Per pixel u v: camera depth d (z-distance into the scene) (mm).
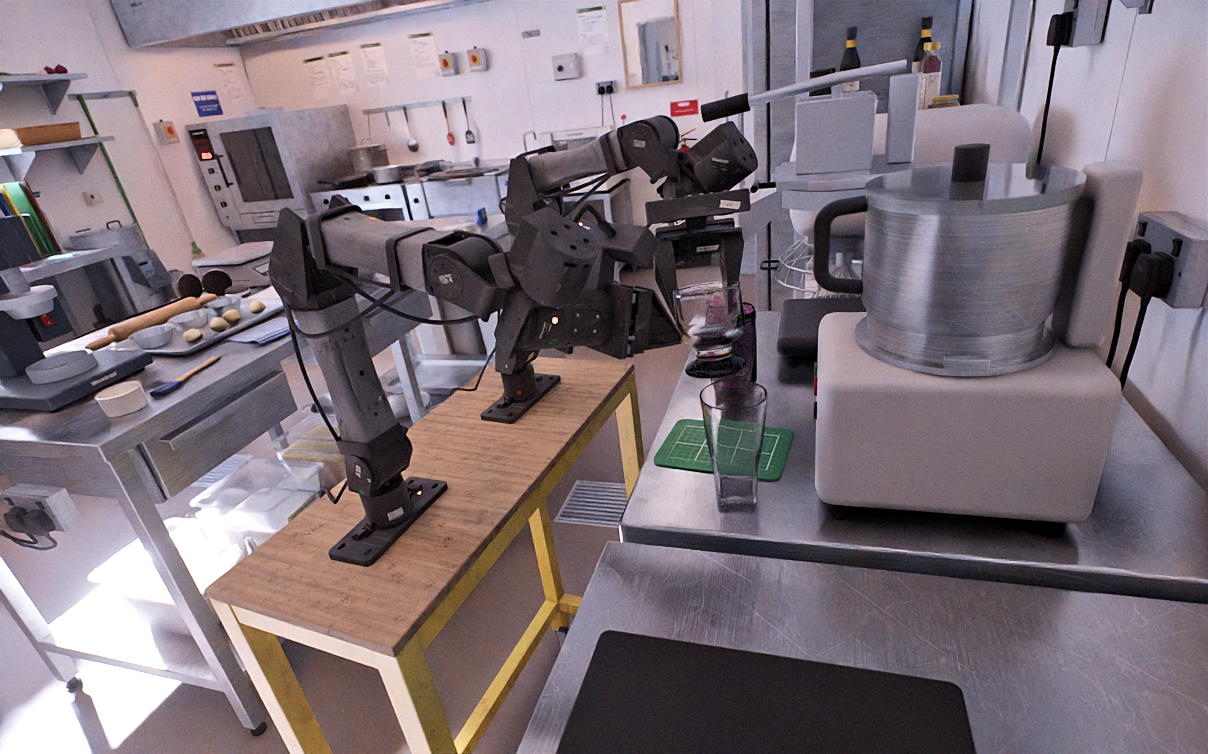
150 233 4572
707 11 4140
